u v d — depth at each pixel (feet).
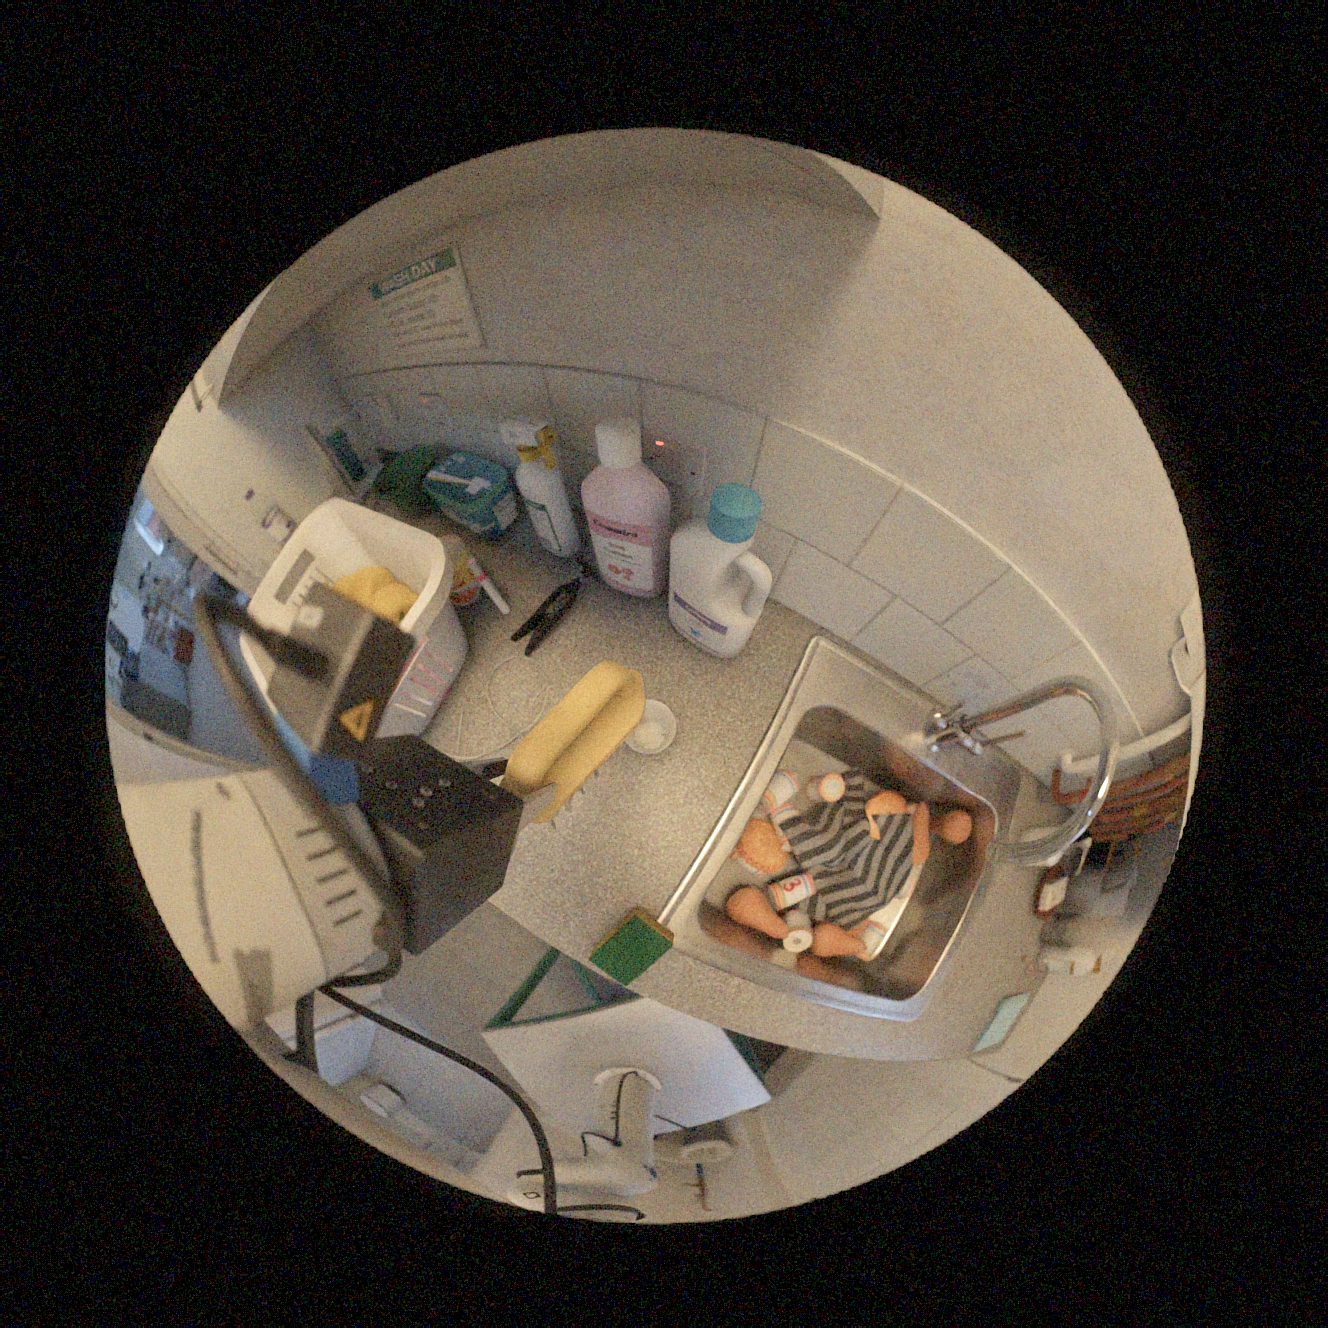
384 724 1.289
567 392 1.275
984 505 0.771
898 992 1.230
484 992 3.441
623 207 0.418
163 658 3.790
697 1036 1.381
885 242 0.268
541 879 1.457
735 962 1.309
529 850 1.500
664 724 1.625
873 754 1.834
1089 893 0.867
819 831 1.814
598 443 1.075
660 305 0.775
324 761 0.250
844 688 1.714
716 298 0.685
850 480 1.031
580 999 3.481
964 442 0.660
